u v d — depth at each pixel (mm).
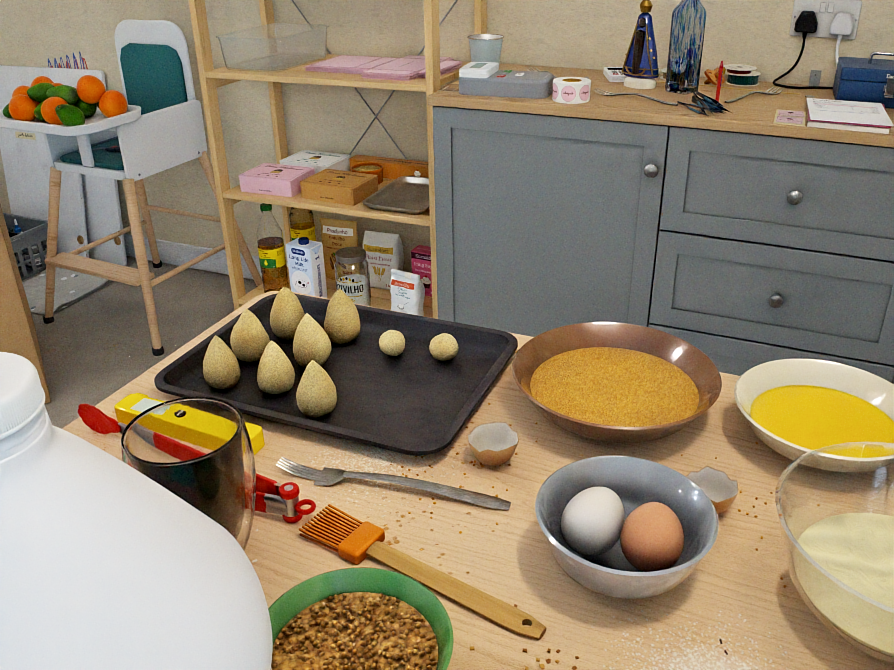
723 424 736
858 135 1472
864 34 1783
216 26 2481
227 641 272
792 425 696
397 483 654
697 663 503
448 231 1935
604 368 778
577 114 1676
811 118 1503
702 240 1689
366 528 605
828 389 746
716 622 532
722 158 1603
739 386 719
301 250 2342
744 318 1731
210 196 2797
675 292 1771
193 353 832
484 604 543
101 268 2426
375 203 2178
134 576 252
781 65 1884
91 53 2736
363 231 2595
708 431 727
